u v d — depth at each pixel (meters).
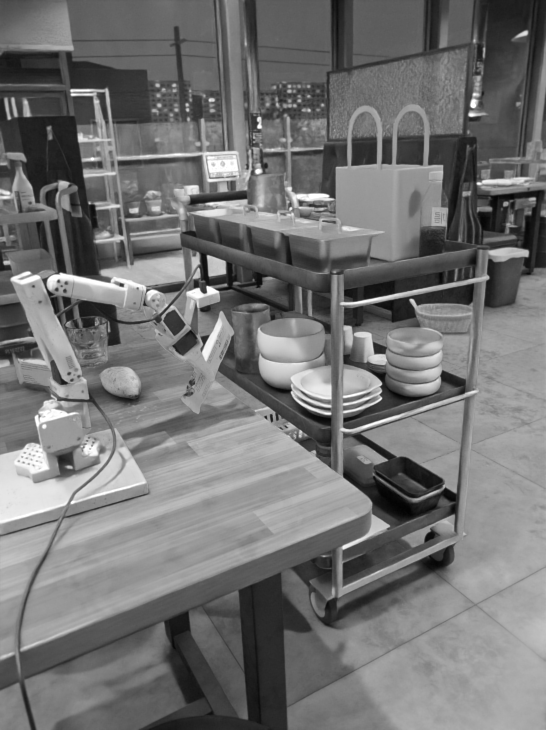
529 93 6.110
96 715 1.261
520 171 6.382
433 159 3.869
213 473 0.785
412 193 1.302
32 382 1.083
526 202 4.539
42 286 0.718
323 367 1.456
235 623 1.485
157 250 6.595
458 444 2.288
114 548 0.647
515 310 3.948
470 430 1.443
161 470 0.798
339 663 1.360
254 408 2.673
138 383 1.009
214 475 0.780
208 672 1.289
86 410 0.802
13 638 0.533
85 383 0.786
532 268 4.877
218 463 0.809
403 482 1.634
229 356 1.770
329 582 1.432
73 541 0.661
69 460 0.796
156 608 0.578
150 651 1.414
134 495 0.736
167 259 6.225
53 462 0.749
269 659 0.894
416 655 1.372
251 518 0.688
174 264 5.951
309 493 0.731
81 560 0.630
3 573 0.616
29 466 0.753
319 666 1.354
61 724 1.244
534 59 5.984
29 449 0.796
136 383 1.006
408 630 1.442
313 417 1.361
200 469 0.796
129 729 1.227
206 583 0.600
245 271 4.961
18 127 3.132
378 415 1.308
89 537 0.667
